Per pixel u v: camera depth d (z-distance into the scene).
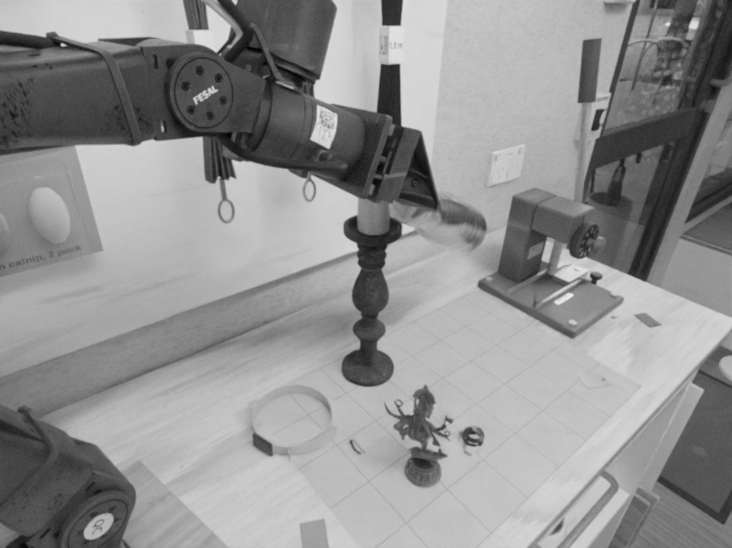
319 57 0.374
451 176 0.951
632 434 0.607
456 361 0.712
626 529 1.208
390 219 0.593
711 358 2.140
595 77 0.738
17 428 0.302
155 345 0.680
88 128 0.263
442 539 0.480
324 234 0.772
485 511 0.508
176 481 0.528
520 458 0.567
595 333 0.785
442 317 0.808
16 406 0.590
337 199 0.759
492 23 0.846
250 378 0.670
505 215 1.145
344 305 0.831
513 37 0.897
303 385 0.638
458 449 0.575
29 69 0.236
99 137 0.270
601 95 1.143
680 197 2.021
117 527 0.370
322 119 0.391
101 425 0.591
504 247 0.879
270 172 0.660
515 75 0.948
